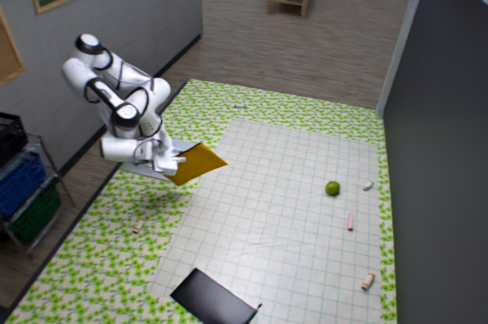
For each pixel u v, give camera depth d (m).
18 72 1.945
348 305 1.050
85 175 2.641
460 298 0.668
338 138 1.741
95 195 1.392
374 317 1.016
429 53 1.209
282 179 1.499
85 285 1.070
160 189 1.431
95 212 1.317
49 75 2.239
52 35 2.173
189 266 1.150
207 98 2.006
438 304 0.761
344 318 1.015
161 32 3.718
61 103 2.427
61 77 2.363
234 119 1.843
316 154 1.637
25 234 2.048
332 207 1.379
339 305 1.050
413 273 0.970
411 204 1.133
